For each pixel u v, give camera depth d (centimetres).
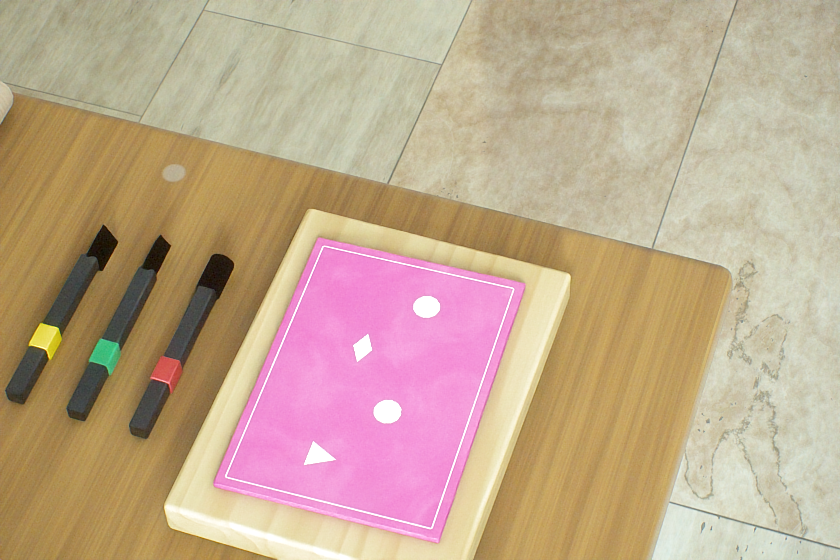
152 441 99.8
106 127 113.2
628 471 98.0
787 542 186.3
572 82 223.8
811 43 226.7
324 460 95.7
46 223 108.8
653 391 100.9
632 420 99.8
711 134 218.4
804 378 197.9
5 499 97.9
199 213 109.0
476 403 97.6
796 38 227.2
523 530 96.0
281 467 95.5
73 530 96.7
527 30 229.1
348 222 105.5
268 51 228.1
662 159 216.3
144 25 231.2
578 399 100.7
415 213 108.6
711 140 217.9
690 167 215.5
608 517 96.4
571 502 96.9
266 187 110.0
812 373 198.2
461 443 96.1
